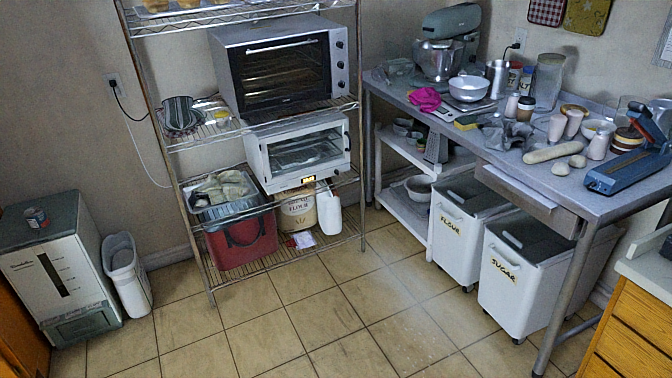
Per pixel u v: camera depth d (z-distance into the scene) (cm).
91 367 188.5
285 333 198.2
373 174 279.7
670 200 149.4
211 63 200.0
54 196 192.7
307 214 233.8
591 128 156.6
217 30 182.7
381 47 236.0
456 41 204.1
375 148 251.3
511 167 143.4
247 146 211.7
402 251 241.3
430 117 178.7
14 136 179.1
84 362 190.9
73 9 167.0
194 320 207.6
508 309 174.5
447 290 215.1
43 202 188.9
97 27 173.3
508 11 202.4
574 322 194.8
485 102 177.7
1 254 163.5
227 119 171.7
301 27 178.8
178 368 185.7
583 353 181.3
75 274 180.8
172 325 205.8
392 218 267.6
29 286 174.5
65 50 172.3
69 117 184.8
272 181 197.1
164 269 239.4
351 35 224.6
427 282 220.4
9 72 167.7
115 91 184.2
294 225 234.2
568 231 129.7
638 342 127.8
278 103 178.2
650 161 129.3
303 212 231.9
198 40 192.6
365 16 222.8
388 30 232.8
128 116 185.6
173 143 210.6
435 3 237.6
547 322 180.1
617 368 137.4
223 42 164.2
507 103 172.6
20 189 190.1
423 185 263.8
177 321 207.7
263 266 237.1
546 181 133.5
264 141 185.1
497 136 152.8
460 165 206.0
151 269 238.6
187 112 174.3
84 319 193.6
